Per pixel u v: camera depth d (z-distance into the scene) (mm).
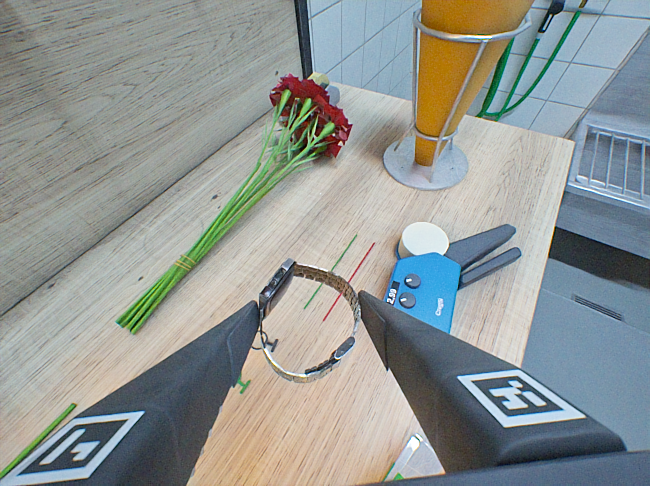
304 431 272
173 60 406
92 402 300
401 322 108
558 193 427
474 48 296
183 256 366
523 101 1233
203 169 518
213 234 377
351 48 872
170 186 496
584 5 912
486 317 325
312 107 434
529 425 50
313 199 454
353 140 539
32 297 381
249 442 270
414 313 293
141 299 339
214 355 98
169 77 412
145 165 438
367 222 419
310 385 295
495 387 61
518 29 282
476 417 55
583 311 1187
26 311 369
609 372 1054
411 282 306
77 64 321
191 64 431
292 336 327
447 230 401
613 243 1036
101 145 376
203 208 459
